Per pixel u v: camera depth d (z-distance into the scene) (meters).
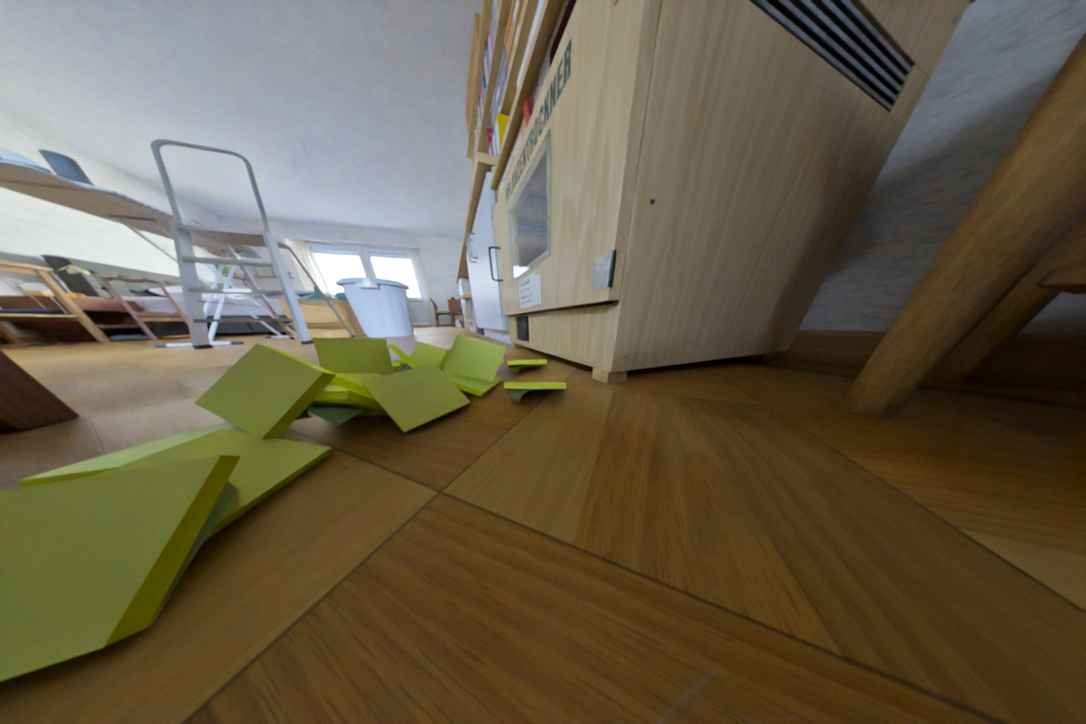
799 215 0.322
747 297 0.358
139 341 1.910
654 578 0.084
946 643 0.066
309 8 1.340
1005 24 0.277
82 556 0.076
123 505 0.087
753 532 0.101
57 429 0.224
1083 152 0.126
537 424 0.212
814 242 0.360
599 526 0.106
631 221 0.237
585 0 0.217
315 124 2.112
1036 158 0.136
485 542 0.099
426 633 0.071
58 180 0.810
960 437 0.174
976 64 0.295
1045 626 0.069
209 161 2.550
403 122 2.112
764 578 0.083
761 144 0.252
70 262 2.027
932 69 0.296
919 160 0.340
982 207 0.153
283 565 0.092
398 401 0.204
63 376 0.489
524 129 0.415
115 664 0.066
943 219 0.332
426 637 0.070
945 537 0.097
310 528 0.108
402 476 0.144
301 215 3.840
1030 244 0.143
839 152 0.299
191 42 1.487
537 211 0.686
